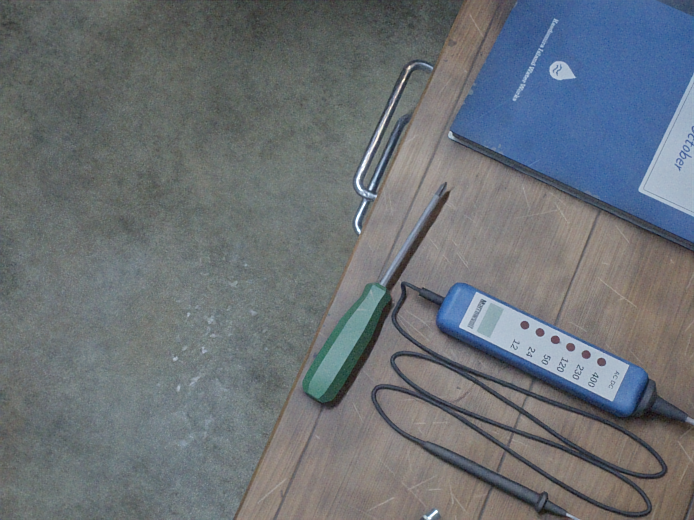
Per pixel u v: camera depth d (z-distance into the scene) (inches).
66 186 72.91
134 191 72.80
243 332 70.41
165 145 73.60
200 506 67.71
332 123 73.96
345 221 72.24
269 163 73.26
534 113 37.15
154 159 73.36
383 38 75.50
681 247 36.70
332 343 34.97
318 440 35.14
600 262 36.58
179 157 73.39
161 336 70.36
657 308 36.18
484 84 37.42
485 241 36.77
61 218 72.35
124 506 67.73
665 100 37.25
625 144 36.86
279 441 35.14
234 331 70.43
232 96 74.47
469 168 37.42
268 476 34.87
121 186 72.89
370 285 35.63
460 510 34.59
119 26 75.77
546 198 37.14
